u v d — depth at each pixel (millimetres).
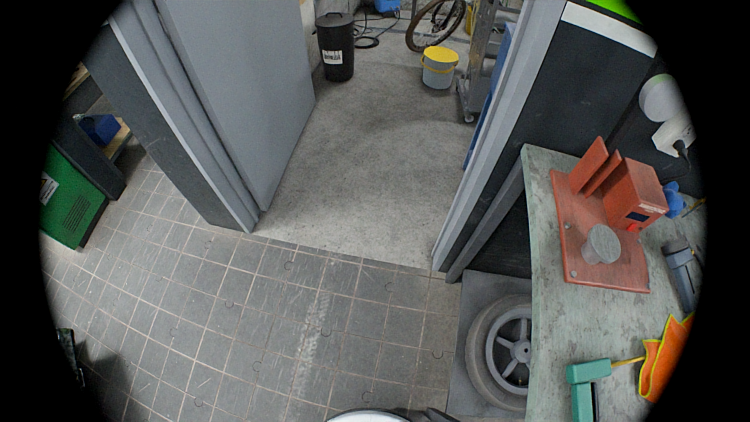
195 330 1177
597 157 418
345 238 1427
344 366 1127
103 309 1188
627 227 441
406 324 1217
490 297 1091
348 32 1746
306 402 1046
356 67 2213
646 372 326
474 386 892
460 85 1893
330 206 1520
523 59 440
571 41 364
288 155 1657
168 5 543
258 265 1354
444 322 1218
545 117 515
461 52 2379
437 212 1501
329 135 1790
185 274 1318
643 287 396
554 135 546
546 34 371
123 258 1351
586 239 449
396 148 1729
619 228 456
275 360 1131
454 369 956
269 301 1264
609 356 354
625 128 358
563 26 348
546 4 329
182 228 1455
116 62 554
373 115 1886
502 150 634
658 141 426
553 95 466
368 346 1170
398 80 2109
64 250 1364
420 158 1689
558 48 384
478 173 726
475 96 1648
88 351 1059
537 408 327
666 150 422
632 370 336
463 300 1088
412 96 2001
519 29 432
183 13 607
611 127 474
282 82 1375
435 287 1300
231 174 1148
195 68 739
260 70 1133
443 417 766
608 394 323
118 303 1214
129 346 1104
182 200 1553
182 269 1331
